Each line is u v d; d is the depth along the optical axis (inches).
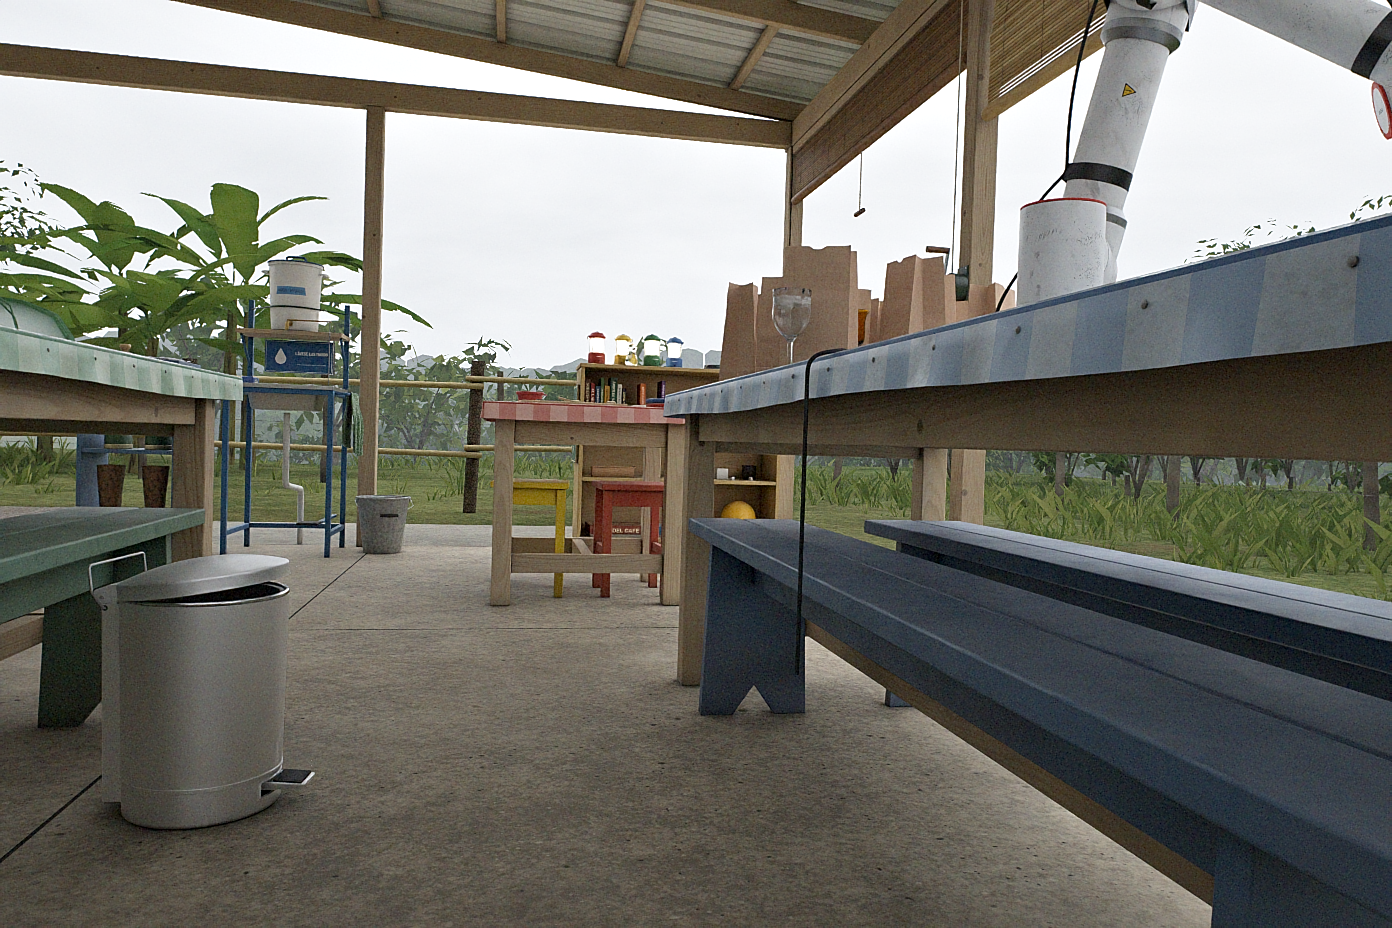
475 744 77.41
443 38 206.87
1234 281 21.92
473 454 298.69
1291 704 29.58
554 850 58.06
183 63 196.45
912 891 54.21
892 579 54.70
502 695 92.23
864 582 53.13
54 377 60.77
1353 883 19.32
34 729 77.60
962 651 36.36
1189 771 24.05
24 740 74.86
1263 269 21.10
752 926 49.71
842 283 69.98
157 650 58.44
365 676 97.69
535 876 54.56
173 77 196.16
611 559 143.98
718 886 54.06
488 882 53.64
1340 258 19.15
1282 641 46.00
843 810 65.92
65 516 75.42
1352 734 26.53
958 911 52.04
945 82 144.34
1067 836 62.70
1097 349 26.80
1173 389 27.95
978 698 45.17
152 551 79.37
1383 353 21.26
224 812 60.07
